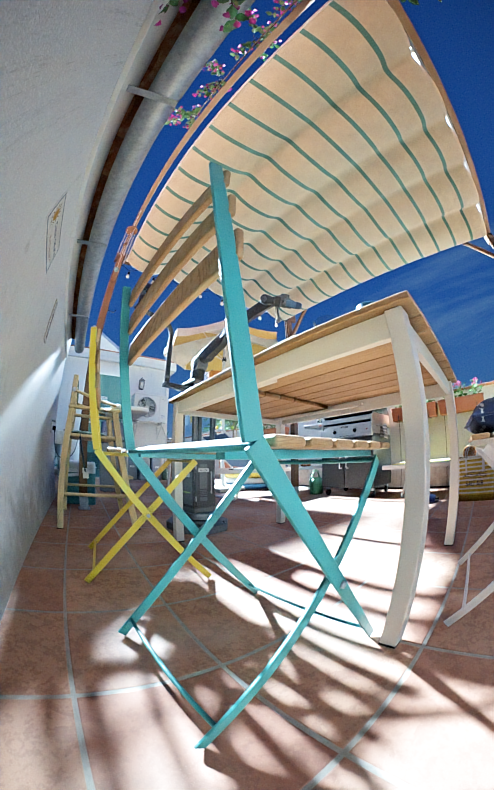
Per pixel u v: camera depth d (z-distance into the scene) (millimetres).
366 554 892
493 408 346
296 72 329
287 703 208
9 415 556
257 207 1388
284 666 314
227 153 913
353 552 943
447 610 345
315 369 823
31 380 816
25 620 277
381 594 543
